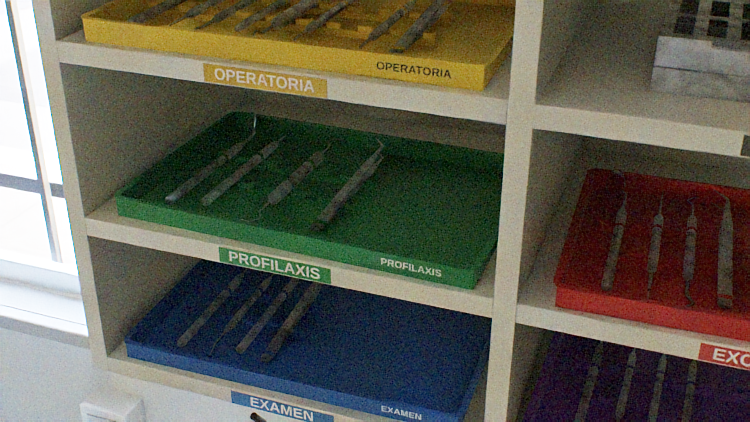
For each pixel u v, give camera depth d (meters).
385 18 0.694
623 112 0.543
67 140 0.695
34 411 1.318
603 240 0.692
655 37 0.671
